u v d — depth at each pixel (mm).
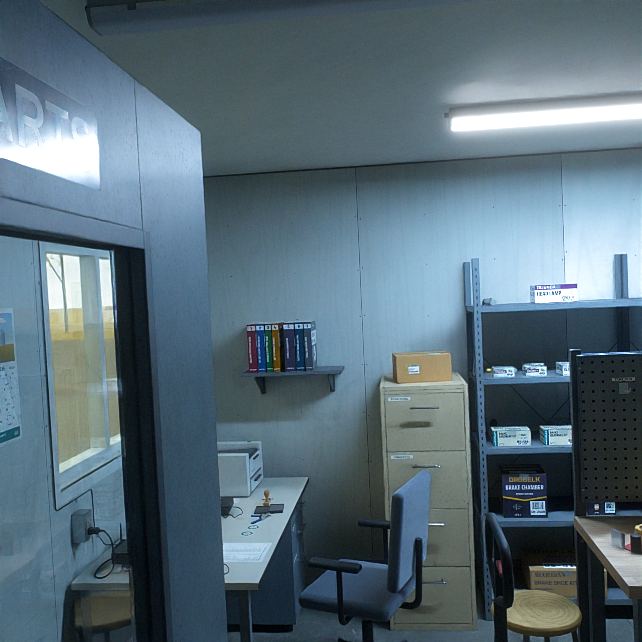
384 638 3603
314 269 4233
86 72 779
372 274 4197
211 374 1243
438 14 1938
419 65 2369
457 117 2935
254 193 4251
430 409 3604
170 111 1073
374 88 2610
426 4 1678
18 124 631
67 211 720
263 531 3171
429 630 3659
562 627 2322
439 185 4130
